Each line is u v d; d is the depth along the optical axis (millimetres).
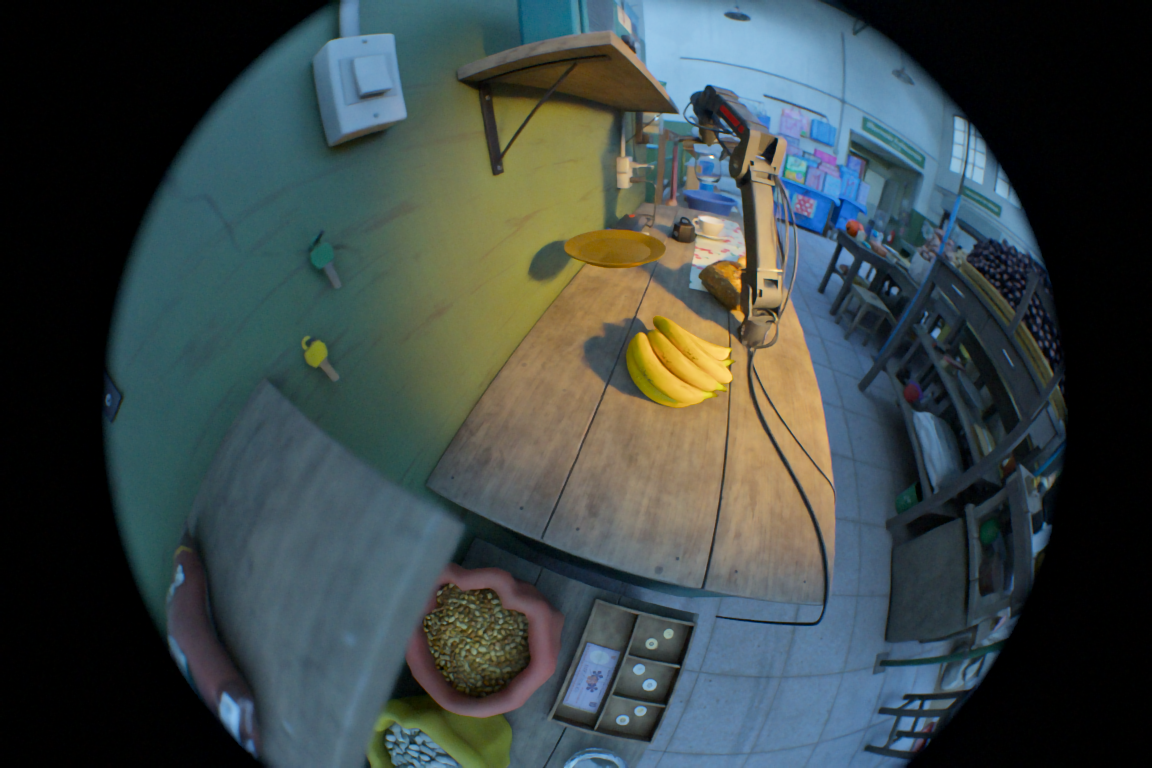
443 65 135
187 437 64
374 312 239
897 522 824
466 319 388
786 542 294
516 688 224
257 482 80
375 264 219
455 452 410
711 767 408
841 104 1788
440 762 143
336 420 224
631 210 1102
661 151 1117
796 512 316
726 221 1082
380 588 61
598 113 509
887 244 4061
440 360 361
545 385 482
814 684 551
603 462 389
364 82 70
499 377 501
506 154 320
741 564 288
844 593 780
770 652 716
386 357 272
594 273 724
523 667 271
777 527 308
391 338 272
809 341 1805
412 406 331
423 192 232
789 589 255
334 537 69
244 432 101
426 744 164
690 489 356
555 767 237
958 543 365
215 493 72
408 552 69
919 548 610
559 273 636
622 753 258
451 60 136
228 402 105
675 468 377
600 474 379
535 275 537
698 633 830
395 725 177
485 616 311
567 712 323
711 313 592
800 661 649
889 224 3733
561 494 366
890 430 1255
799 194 3450
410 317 289
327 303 183
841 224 3481
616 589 975
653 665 376
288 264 130
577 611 456
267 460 88
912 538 804
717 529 320
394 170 184
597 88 316
